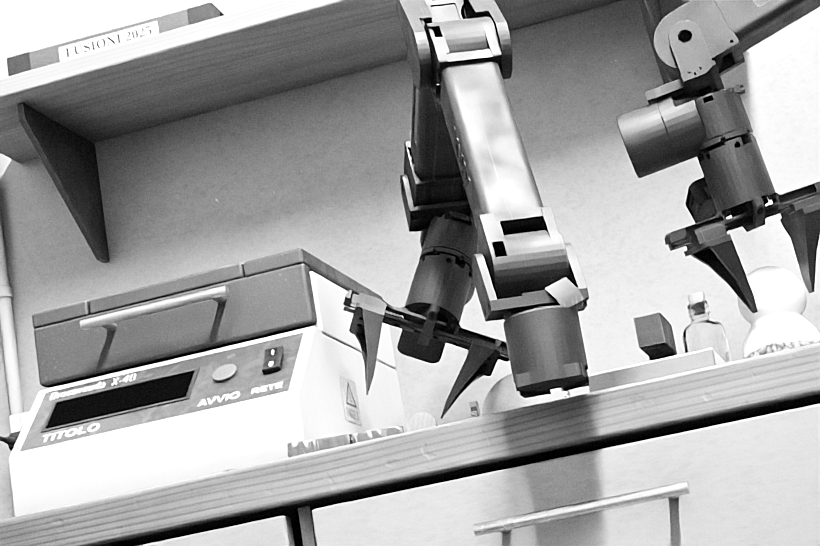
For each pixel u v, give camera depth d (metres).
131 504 1.683
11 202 2.358
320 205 2.231
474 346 1.860
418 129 1.884
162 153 2.308
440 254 1.905
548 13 2.166
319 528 1.630
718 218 1.794
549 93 2.172
